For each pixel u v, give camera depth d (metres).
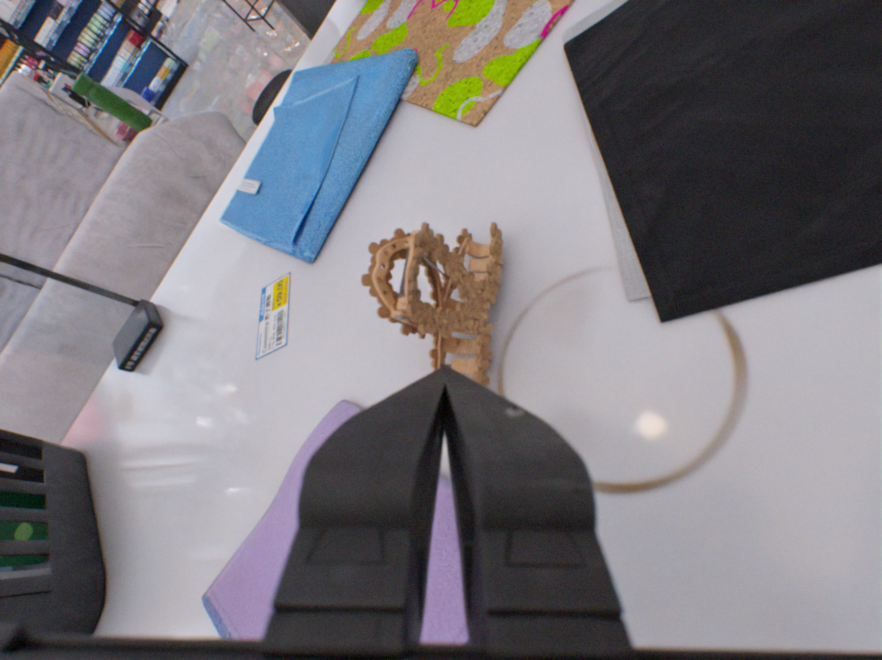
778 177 0.167
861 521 0.125
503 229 0.240
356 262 0.307
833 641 0.120
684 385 0.163
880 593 0.119
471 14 0.329
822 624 0.123
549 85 0.259
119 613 0.322
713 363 0.160
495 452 0.075
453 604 0.163
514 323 0.215
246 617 0.227
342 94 0.382
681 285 0.173
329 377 0.280
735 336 0.159
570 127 0.238
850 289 0.145
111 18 4.420
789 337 0.150
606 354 0.184
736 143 0.179
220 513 0.295
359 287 0.295
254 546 0.242
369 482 0.069
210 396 0.356
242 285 0.392
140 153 1.419
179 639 0.059
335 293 0.308
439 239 0.189
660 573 0.148
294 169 0.381
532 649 0.054
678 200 0.187
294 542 0.067
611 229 0.203
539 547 0.065
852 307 0.143
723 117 0.185
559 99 0.250
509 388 0.204
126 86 4.769
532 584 0.060
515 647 0.054
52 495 0.384
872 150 0.151
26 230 1.384
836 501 0.130
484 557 0.064
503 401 0.102
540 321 0.207
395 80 0.338
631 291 0.185
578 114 0.238
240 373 0.343
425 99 0.324
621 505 0.161
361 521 0.068
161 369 0.427
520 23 0.291
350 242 0.319
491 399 0.104
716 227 0.174
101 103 1.357
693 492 0.150
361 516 0.068
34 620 0.295
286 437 0.284
